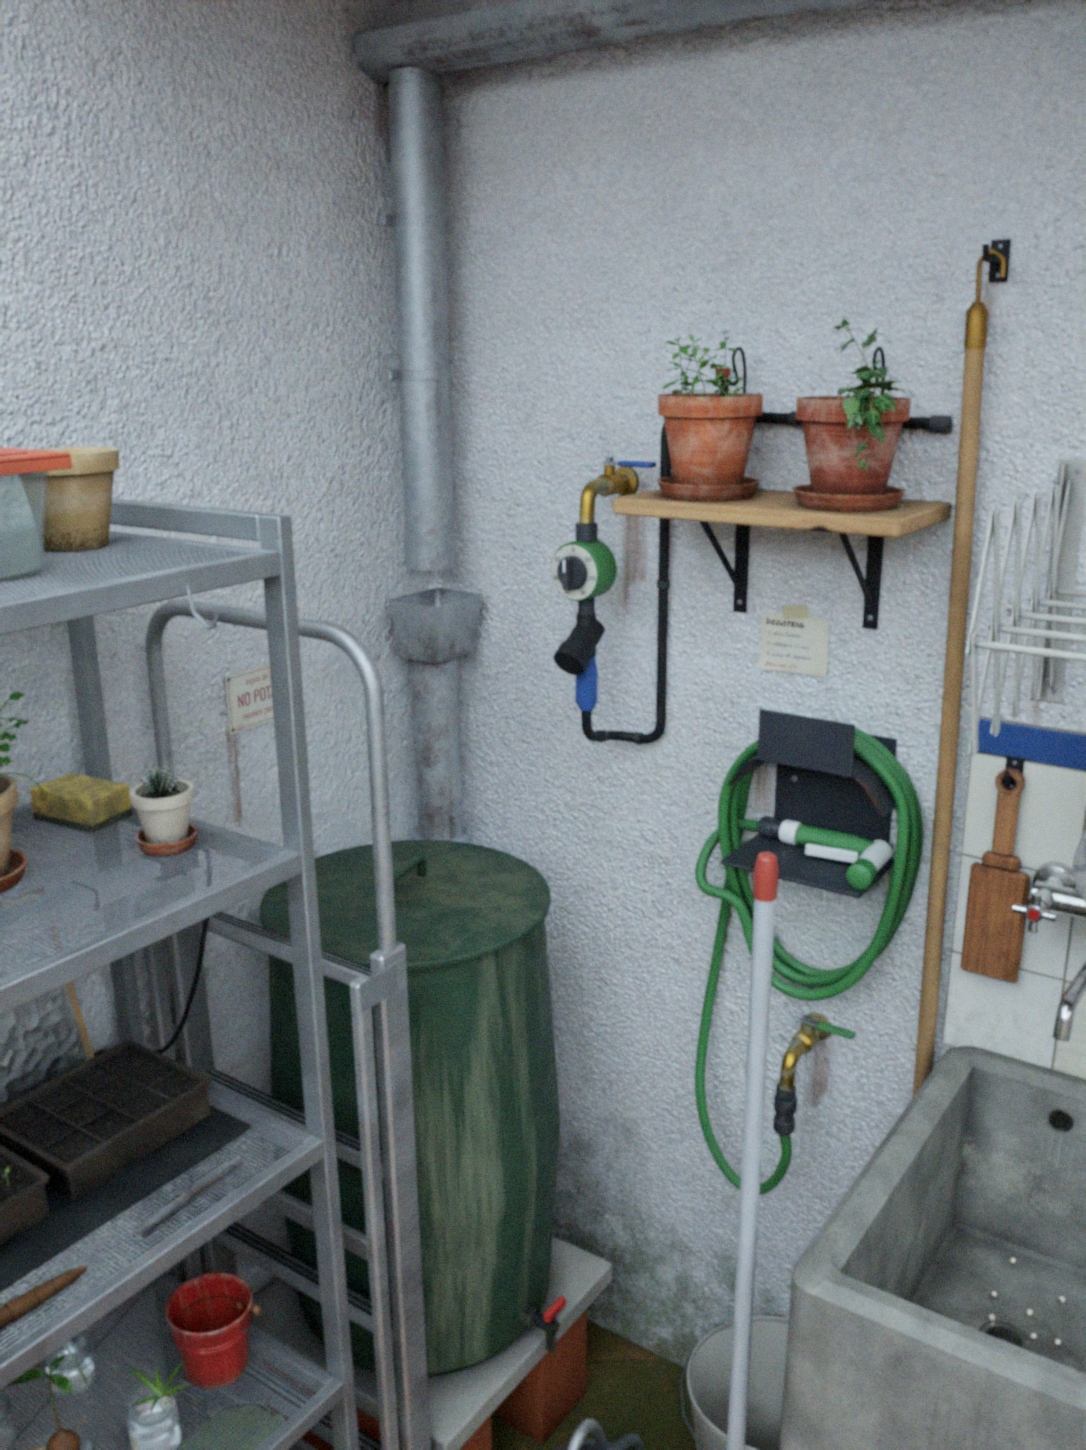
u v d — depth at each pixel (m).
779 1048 1.982
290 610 1.318
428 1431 1.758
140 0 1.522
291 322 1.814
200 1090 1.516
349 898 1.834
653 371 1.815
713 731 1.909
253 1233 1.895
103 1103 1.488
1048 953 1.674
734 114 1.651
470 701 2.181
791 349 1.687
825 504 1.526
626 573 1.929
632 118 1.737
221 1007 1.921
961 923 1.737
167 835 1.382
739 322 1.722
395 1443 1.696
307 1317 1.962
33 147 1.443
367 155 1.883
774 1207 2.066
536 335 1.918
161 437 1.660
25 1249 1.310
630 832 2.048
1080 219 1.442
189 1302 1.651
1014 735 1.629
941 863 1.694
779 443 1.730
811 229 1.629
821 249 1.630
